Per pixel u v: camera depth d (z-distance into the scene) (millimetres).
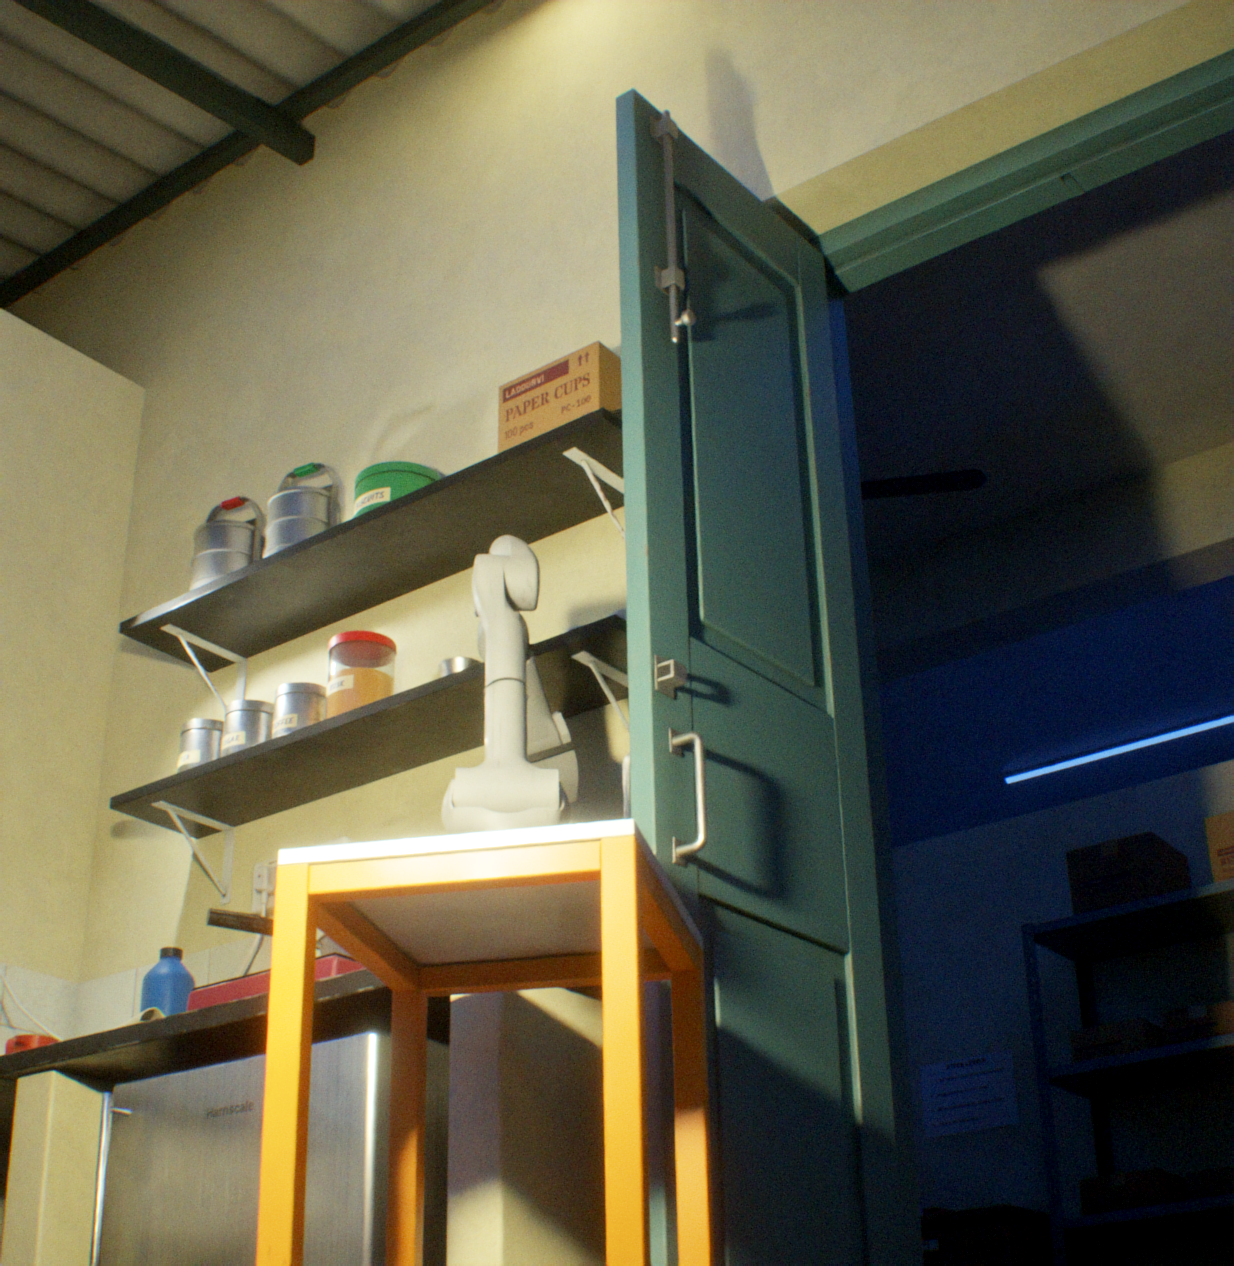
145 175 4047
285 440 3515
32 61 3645
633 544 2297
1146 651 6513
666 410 2419
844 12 2967
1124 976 4940
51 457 3639
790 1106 2182
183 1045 2388
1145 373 4927
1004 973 5169
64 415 3698
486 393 3189
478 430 3167
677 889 2119
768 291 2780
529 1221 1971
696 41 3174
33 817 3355
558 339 3120
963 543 5718
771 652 2463
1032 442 5239
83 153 3932
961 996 5228
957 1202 5007
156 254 4090
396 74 3734
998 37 2736
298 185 3815
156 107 3773
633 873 1610
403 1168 1887
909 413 5094
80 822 3442
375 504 2966
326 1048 2195
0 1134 2948
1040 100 2721
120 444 3805
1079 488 5476
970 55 2759
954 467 5358
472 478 2796
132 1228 2300
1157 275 4533
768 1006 2207
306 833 3081
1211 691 6842
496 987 1963
